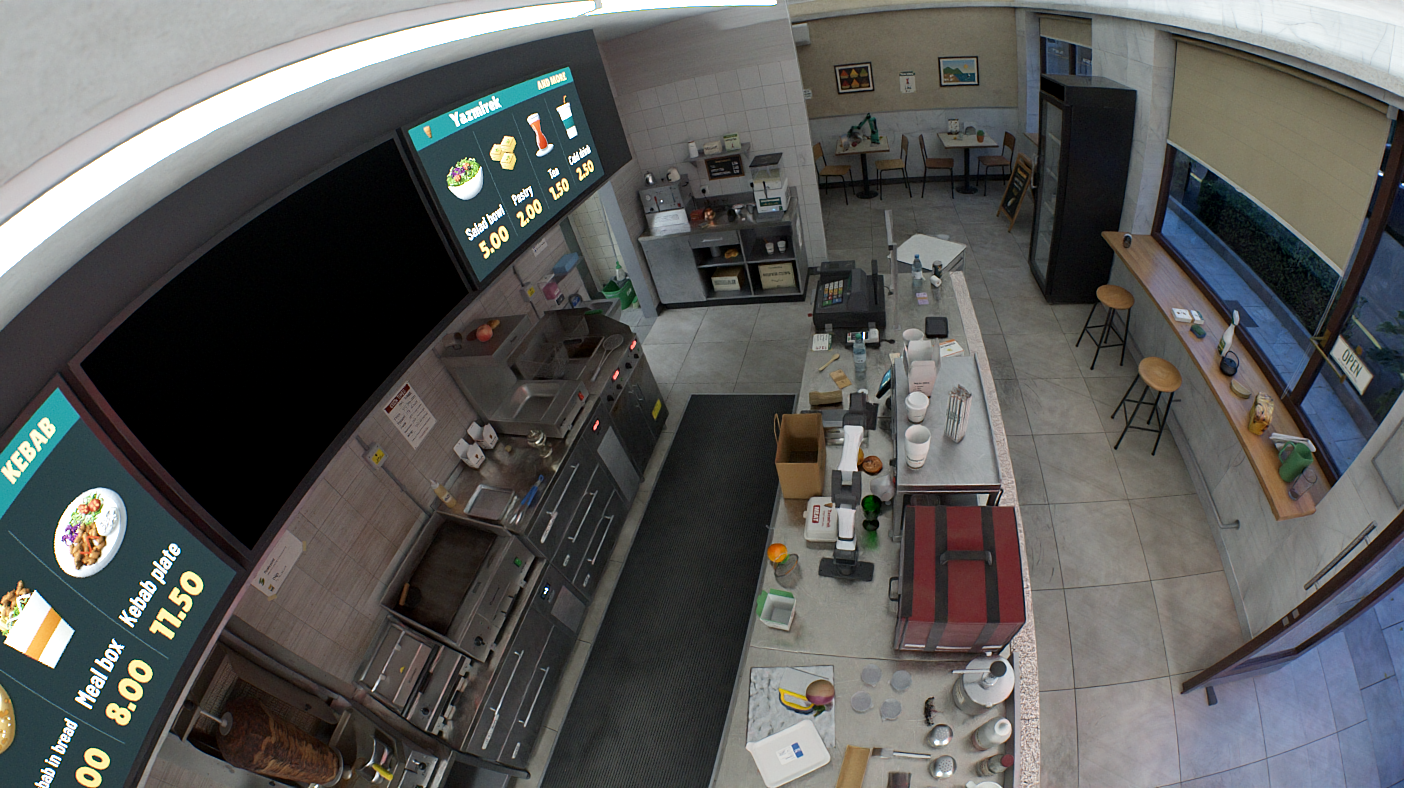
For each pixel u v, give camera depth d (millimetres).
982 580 1193
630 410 3101
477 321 2538
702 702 2090
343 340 938
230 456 645
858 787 1044
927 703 1193
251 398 703
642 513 3131
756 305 4807
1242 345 1881
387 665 1549
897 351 2481
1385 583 608
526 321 2435
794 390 3743
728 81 3902
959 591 1189
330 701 1439
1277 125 1289
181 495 527
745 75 3835
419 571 1995
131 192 342
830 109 6132
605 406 2818
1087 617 1882
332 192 878
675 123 4270
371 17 423
